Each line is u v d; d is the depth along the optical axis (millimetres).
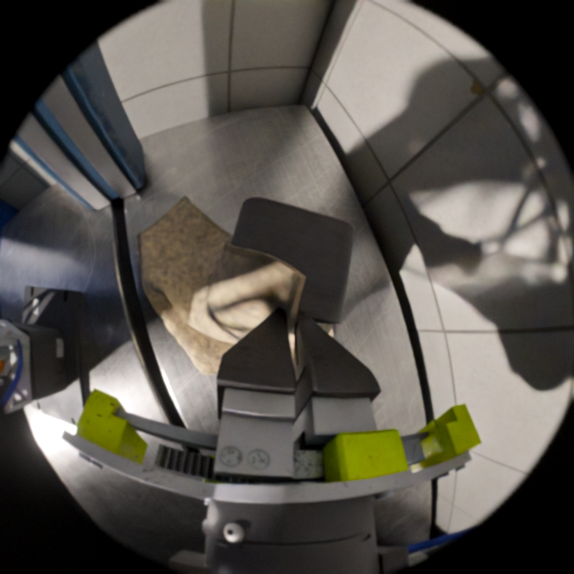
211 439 66
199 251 229
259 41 197
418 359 297
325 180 274
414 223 237
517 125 74
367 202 311
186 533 167
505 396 145
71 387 172
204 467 65
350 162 308
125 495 163
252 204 153
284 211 155
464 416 68
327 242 157
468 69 82
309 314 148
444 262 211
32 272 184
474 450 183
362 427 63
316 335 104
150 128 291
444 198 183
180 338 203
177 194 238
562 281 79
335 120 292
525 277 117
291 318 109
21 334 115
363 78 197
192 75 224
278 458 54
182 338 203
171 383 209
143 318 224
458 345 215
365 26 134
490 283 158
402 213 251
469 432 60
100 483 157
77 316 189
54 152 102
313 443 65
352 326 252
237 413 63
